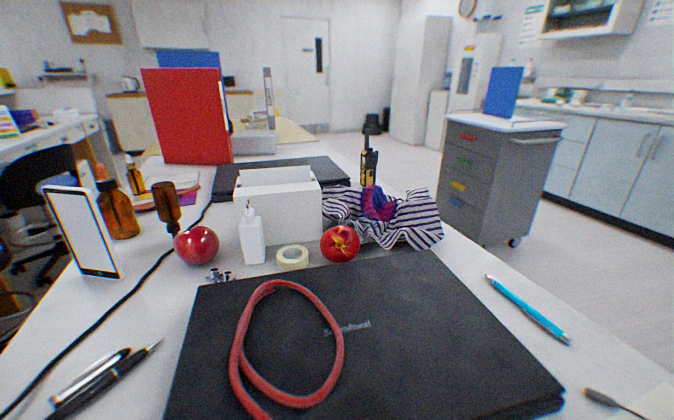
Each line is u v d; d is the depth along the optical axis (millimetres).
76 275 474
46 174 1615
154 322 386
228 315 360
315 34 5134
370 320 353
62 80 4131
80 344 355
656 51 2420
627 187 2270
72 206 414
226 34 4636
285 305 376
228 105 4539
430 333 336
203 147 992
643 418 275
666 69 2383
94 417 281
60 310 405
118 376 310
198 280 463
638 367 328
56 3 3815
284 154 1156
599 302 1640
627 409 281
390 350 315
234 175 839
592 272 1883
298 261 478
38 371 323
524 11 3368
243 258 517
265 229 536
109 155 3088
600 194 2444
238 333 317
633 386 308
